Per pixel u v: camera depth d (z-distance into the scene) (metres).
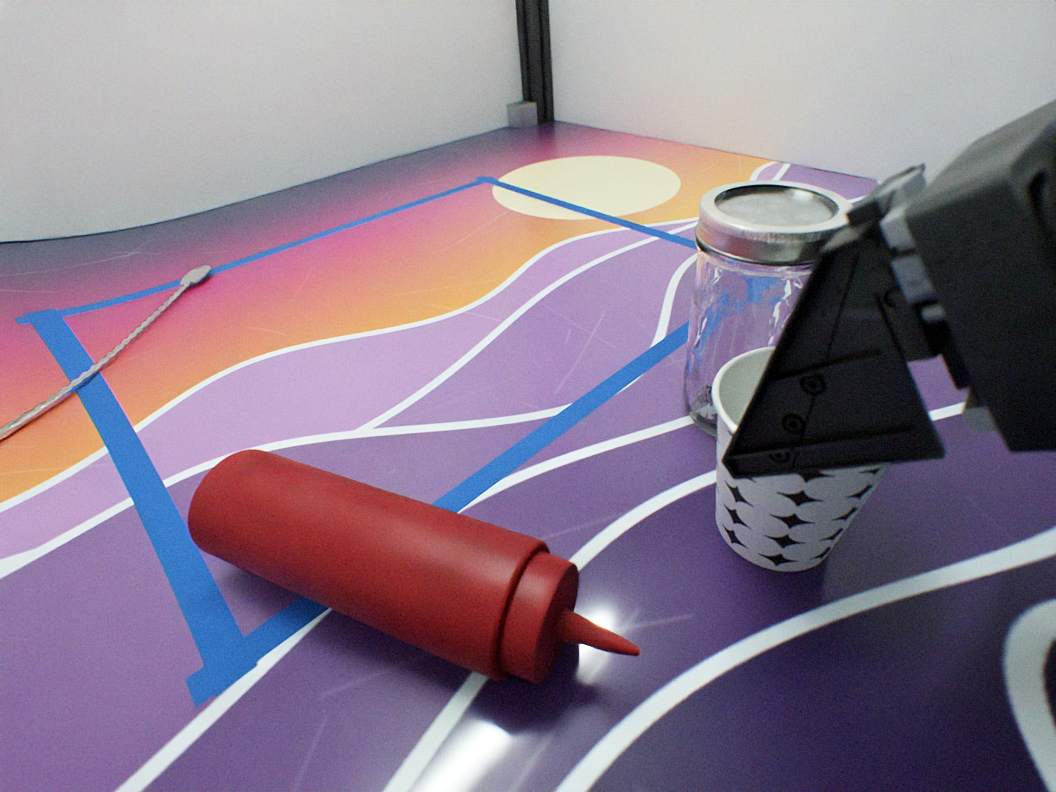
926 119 0.606
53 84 0.600
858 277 0.155
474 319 0.456
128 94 0.626
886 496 0.288
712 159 0.761
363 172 0.804
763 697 0.214
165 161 0.662
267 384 0.399
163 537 0.293
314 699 0.223
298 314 0.478
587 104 0.926
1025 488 0.289
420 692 0.223
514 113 0.949
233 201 0.725
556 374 0.389
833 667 0.222
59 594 0.273
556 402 0.364
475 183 0.735
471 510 0.296
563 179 0.729
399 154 0.859
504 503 0.299
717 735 0.205
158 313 0.483
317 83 0.737
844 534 0.271
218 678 0.233
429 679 0.227
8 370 0.428
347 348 0.431
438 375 0.396
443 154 0.856
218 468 0.255
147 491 0.320
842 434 0.180
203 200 0.702
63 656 0.250
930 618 0.236
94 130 0.621
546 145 0.864
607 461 0.319
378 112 0.809
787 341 0.174
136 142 0.641
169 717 0.225
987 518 0.275
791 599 0.246
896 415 0.166
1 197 0.608
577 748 0.204
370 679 0.228
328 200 0.714
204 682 0.232
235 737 0.216
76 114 0.612
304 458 0.335
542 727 0.210
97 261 0.589
